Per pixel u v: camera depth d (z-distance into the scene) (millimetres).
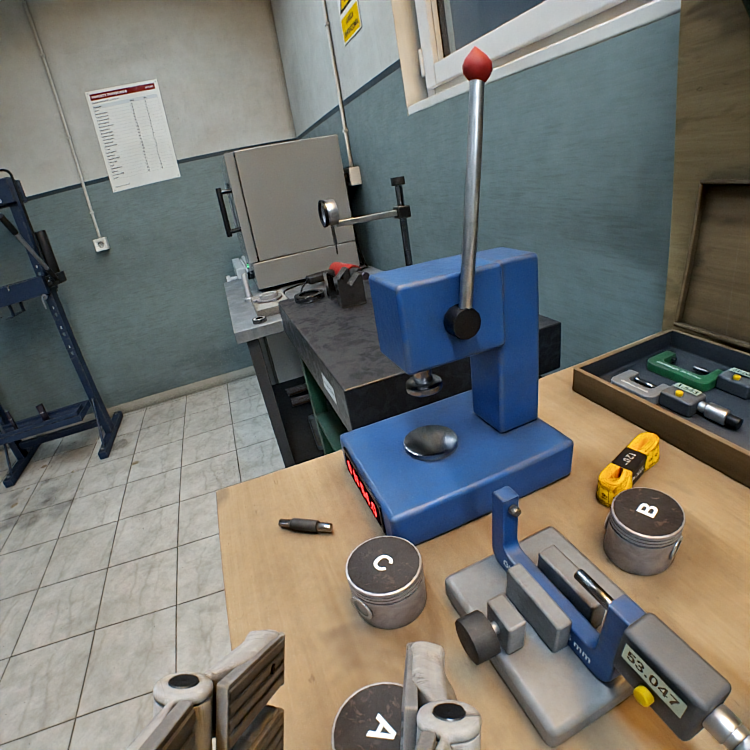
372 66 1320
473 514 340
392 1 1079
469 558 311
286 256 1741
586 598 211
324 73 1761
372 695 192
